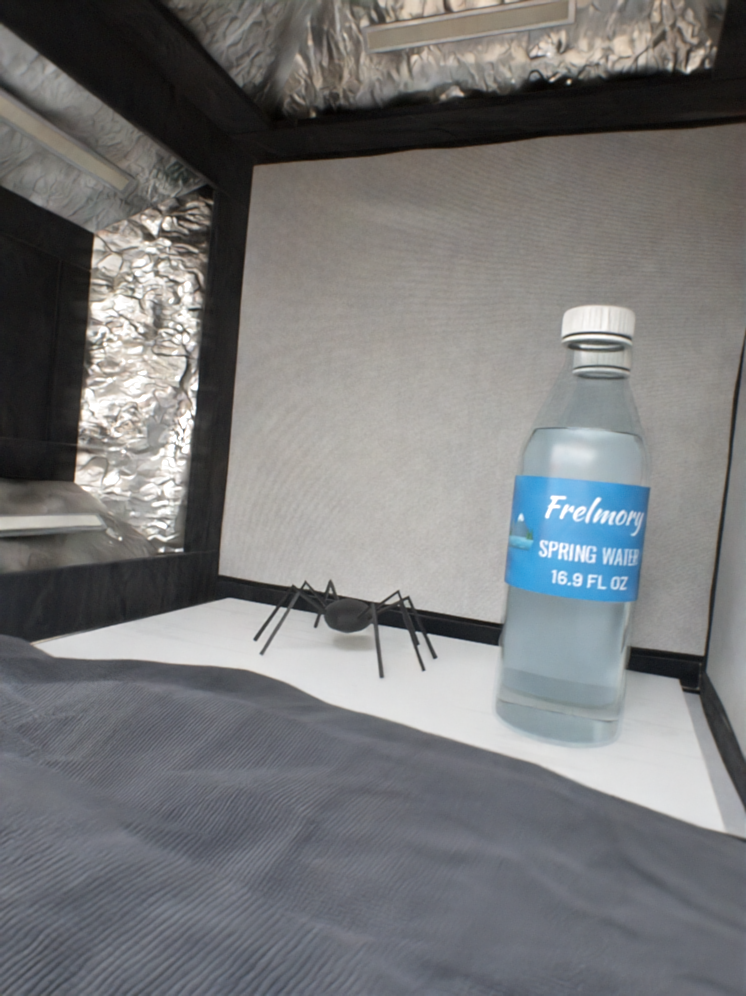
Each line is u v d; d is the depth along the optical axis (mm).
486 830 135
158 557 506
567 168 479
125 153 471
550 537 301
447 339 511
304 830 118
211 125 509
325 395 548
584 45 433
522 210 490
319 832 117
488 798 147
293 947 72
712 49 414
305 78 507
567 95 440
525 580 310
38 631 406
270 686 251
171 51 432
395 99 490
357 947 86
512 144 493
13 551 420
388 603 531
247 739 159
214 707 169
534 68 448
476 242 502
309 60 497
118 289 522
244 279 576
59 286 490
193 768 147
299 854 111
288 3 453
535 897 111
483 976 84
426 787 147
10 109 387
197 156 498
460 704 351
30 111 396
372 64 484
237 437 579
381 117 488
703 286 447
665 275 456
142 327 527
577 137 477
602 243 470
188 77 459
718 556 438
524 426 491
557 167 481
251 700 232
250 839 115
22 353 472
